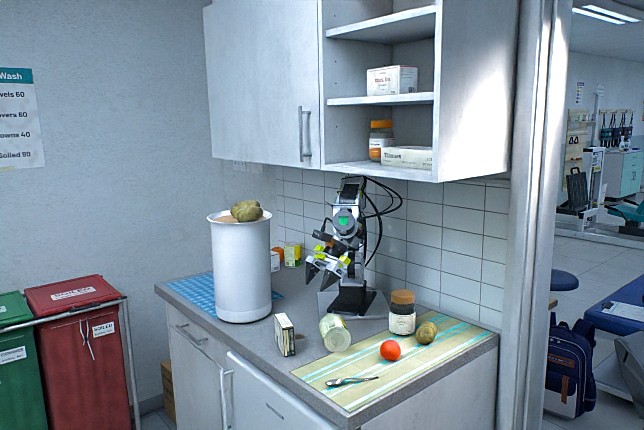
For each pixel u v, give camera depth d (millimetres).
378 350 1333
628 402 2579
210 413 1758
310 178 2045
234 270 1477
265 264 1526
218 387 1665
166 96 2402
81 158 2192
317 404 1124
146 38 2300
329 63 1396
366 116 1522
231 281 1487
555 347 2410
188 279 1963
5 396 1759
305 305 1667
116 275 2369
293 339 1301
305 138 1494
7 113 1985
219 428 1712
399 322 1390
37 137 2065
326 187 1969
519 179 1305
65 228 2190
